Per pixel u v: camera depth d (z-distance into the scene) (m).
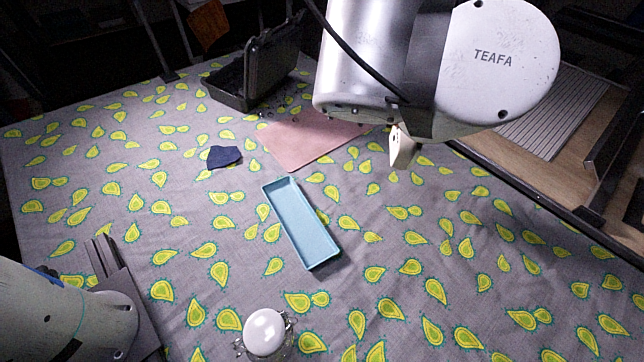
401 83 0.228
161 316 0.519
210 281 0.566
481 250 0.646
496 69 0.187
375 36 0.216
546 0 2.283
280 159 0.788
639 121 0.977
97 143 0.792
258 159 0.788
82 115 0.864
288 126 0.881
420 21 0.201
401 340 0.518
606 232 0.711
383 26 0.216
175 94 0.960
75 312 0.357
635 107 1.003
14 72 1.764
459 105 0.195
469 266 0.619
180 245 0.611
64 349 0.343
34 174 0.709
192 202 0.684
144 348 0.448
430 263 0.619
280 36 0.752
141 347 0.448
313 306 0.547
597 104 1.100
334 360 0.491
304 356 0.492
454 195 0.747
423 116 0.222
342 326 0.527
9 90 1.920
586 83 1.192
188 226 0.642
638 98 1.031
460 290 0.584
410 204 0.719
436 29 0.196
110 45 2.864
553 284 0.604
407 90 0.206
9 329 0.275
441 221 0.691
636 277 0.625
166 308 0.529
